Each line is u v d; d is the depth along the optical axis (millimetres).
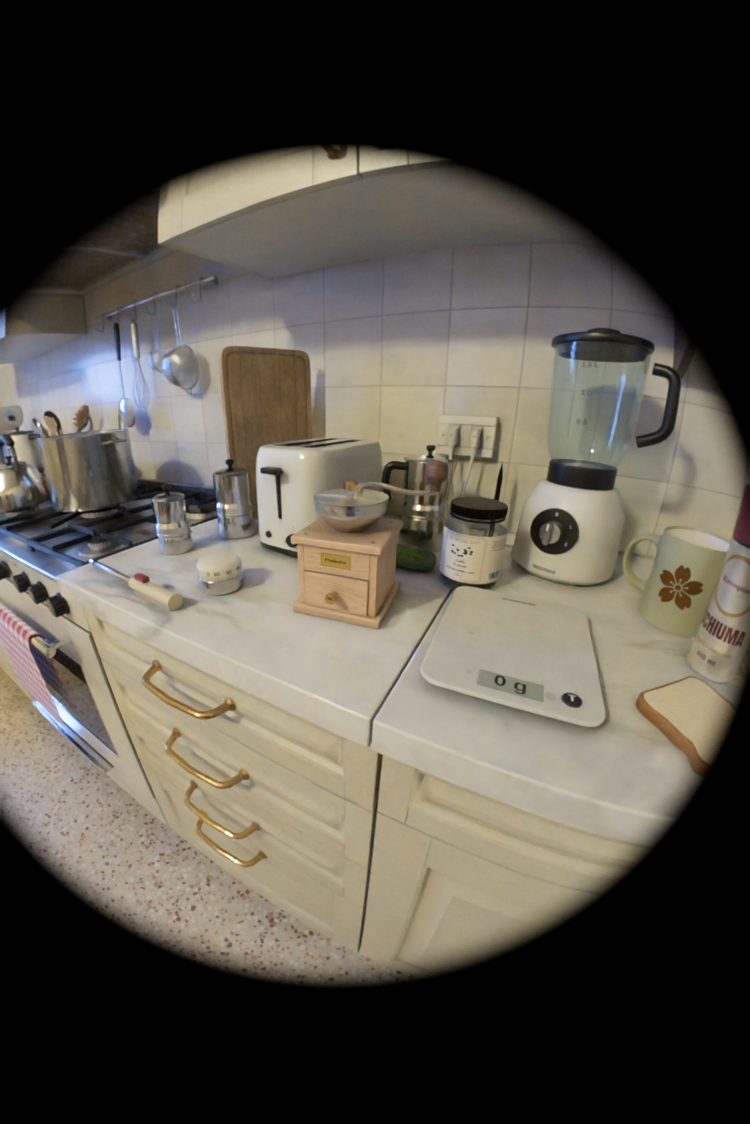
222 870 923
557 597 525
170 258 966
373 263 727
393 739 317
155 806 918
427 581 575
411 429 825
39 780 1122
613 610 488
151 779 832
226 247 641
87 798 1088
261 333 919
